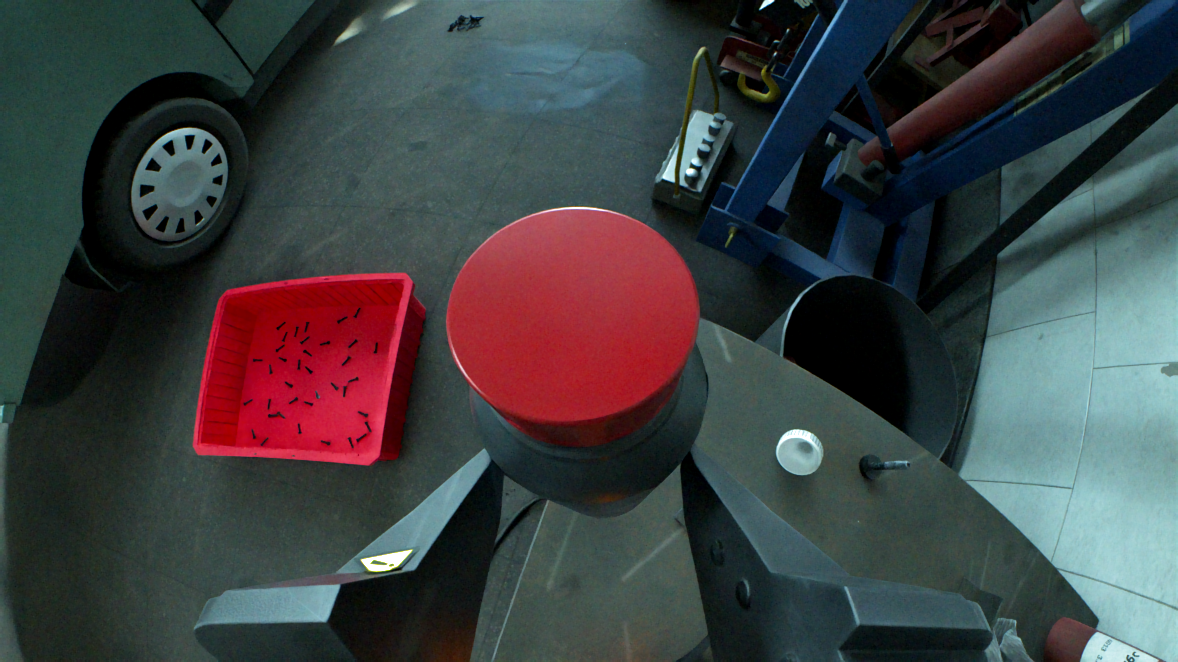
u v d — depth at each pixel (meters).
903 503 0.277
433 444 1.001
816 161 0.690
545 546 0.295
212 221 0.665
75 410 0.889
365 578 0.062
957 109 0.203
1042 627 0.303
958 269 0.461
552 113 0.678
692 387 0.074
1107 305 0.229
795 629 0.067
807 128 0.312
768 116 0.641
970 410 0.574
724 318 0.888
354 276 0.731
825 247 0.797
